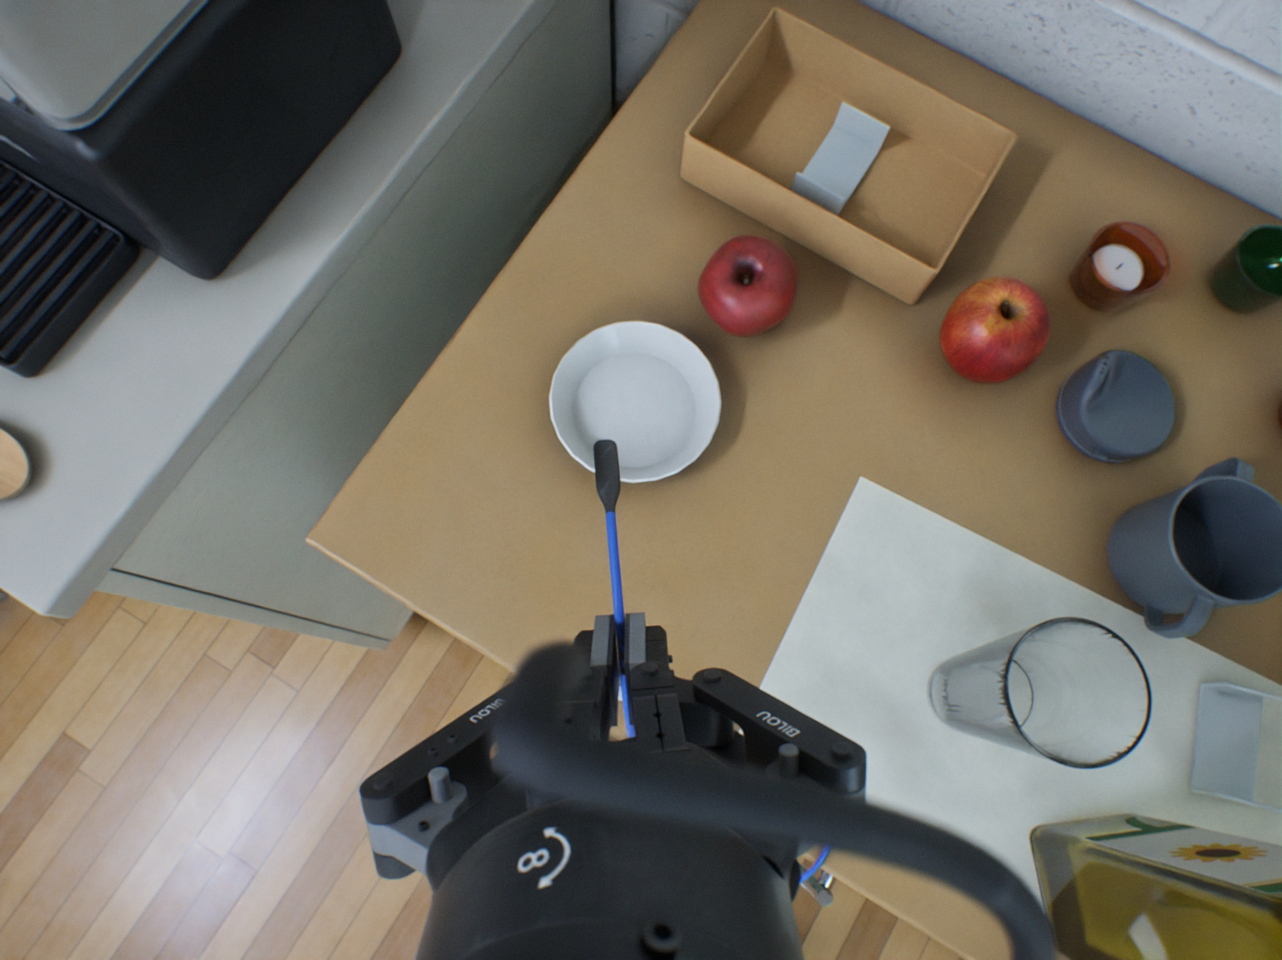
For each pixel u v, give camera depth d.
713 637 0.551
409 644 1.423
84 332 0.586
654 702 0.223
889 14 0.676
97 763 1.361
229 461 0.652
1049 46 0.626
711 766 0.055
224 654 1.409
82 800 1.347
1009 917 0.075
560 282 0.608
